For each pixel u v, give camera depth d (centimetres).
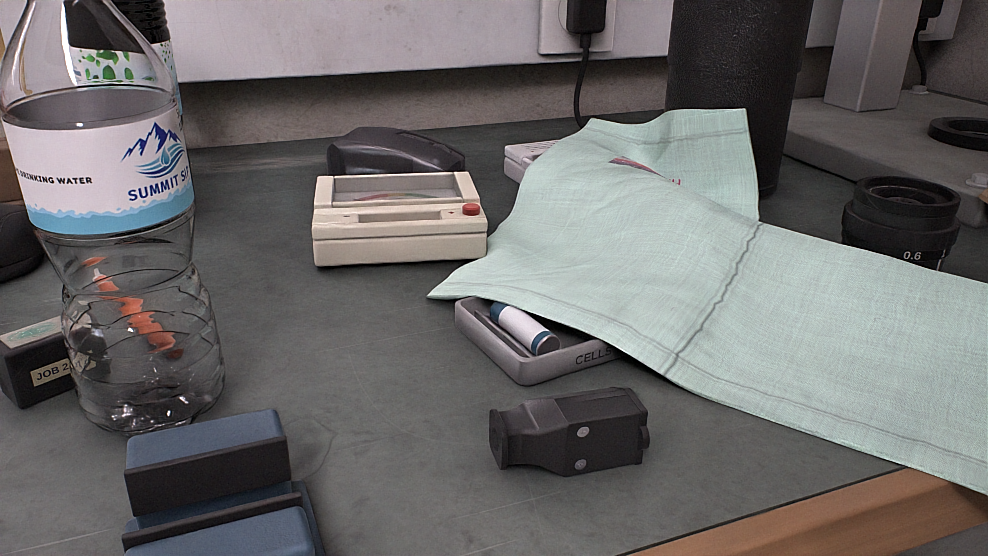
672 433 35.3
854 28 79.8
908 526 32.9
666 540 29.3
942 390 38.2
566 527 29.8
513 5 76.7
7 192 57.5
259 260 51.6
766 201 64.0
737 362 40.2
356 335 42.8
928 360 39.9
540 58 80.0
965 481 32.4
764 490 31.9
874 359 40.6
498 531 29.5
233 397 37.2
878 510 31.5
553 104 88.0
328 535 29.2
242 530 22.4
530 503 30.9
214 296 46.8
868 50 78.6
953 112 81.9
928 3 92.4
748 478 32.6
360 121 80.3
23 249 48.6
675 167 63.6
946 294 42.7
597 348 39.7
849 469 33.2
